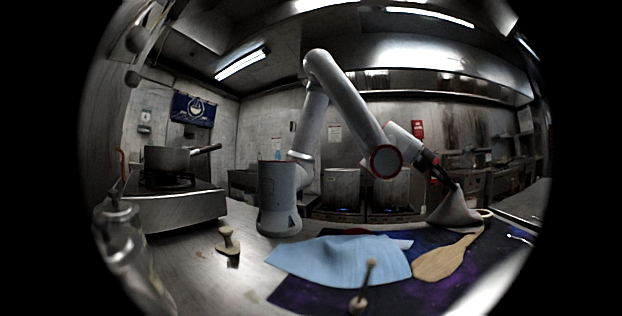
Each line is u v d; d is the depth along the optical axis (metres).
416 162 0.328
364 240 0.236
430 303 0.050
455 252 0.117
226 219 0.363
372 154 0.287
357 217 1.286
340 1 0.555
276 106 2.535
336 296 0.121
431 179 1.423
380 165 0.280
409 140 0.345
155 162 0.195
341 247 0.215
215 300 0.071
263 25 0.765
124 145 0.561
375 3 0.464
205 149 0.435
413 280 0.113
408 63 1.021
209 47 0.741
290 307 0.098
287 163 0.360
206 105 2.017
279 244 0.259
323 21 1.086
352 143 1.991
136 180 0.164
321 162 2.125
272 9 0.781
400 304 0.075
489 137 1.063
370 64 1.160
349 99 0.320
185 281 0.074
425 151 0.313
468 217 0.169
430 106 1.598
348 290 0.132
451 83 1.266
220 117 2.422
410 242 0.219
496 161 0.891
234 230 0.306
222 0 0.585
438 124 1.536
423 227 0.280
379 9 0.809
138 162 0.791
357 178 1.518
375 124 0.304
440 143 1.507
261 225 0.321
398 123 1.777
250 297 0.103
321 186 2.087
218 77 1.873
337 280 0.157
